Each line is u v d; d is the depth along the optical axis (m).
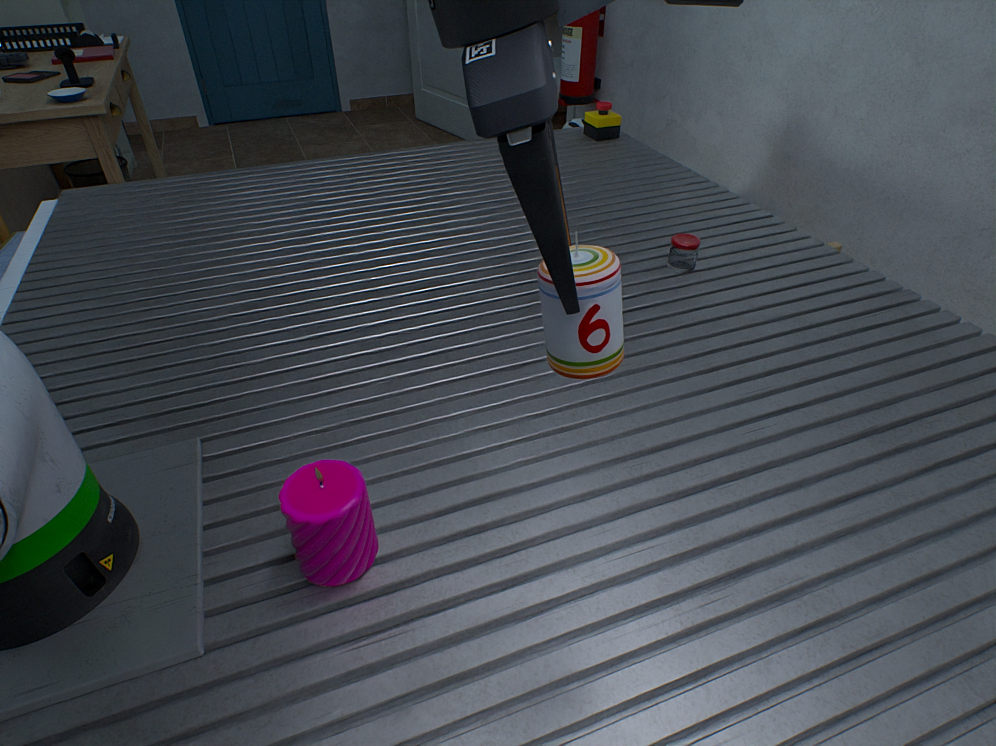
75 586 0.508
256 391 0.776
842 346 0.844
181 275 1.022
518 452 0.686
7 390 0.424
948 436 0.721
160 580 0.544
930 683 0.495
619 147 1.521
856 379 0.787
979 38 1.311
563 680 0.488
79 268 1.033
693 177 1.364
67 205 1.254
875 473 0.659
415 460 0.677
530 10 0.276
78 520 0.503
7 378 0.431
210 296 0.959
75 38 2.601
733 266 1.028
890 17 1.472
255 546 0.588
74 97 1.925
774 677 0.487
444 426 0.720
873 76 1.544
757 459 0.676
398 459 0.678
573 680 0.494
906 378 0.788
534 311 0.919
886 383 0.799
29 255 1.078
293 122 4.406
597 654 0.503
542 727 0.459
